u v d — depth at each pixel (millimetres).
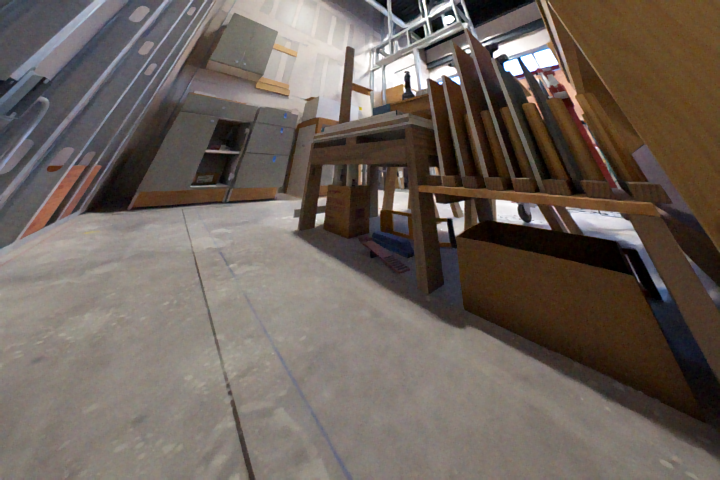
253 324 403
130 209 1375
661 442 238
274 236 921
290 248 788
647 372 294
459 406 270
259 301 473
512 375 313
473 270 475
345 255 735
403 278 587
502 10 5625
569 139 518
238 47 2453
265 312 437
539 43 4683
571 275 373
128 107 1277
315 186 1148
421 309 457
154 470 208
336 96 3646
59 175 826
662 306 486
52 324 392
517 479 207
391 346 360
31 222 752
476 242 492
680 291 287
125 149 1500
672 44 365
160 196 1487
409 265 668
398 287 541
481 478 207
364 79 4365
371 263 676
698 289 278
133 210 1358
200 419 250
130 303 456
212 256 703
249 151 1892
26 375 298
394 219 1281
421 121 814
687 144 319
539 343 370
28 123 621
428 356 342
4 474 203
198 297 482
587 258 522
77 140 887
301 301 476
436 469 213
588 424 254
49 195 785
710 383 307
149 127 1916
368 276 594
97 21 741
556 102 563
